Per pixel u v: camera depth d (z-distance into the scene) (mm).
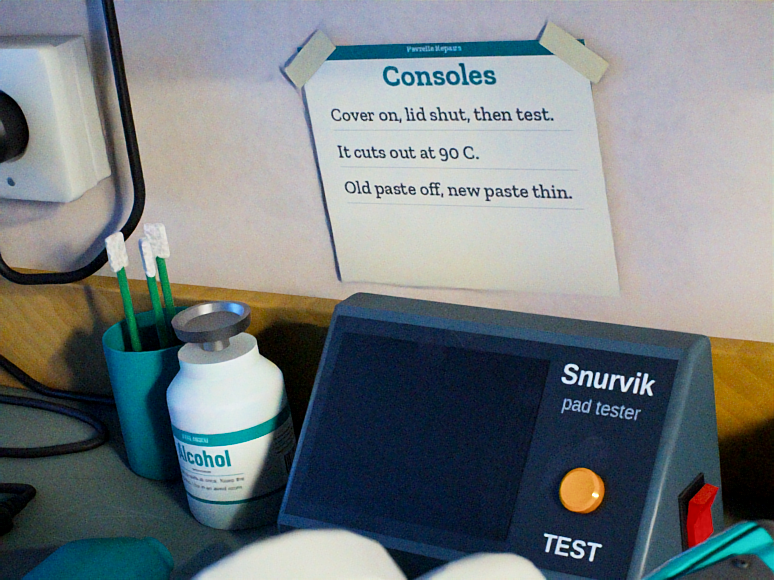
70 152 901
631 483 668
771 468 759
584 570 667
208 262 929
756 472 764
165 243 853
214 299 891
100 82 918
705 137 750
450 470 710
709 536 703
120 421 870
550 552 677
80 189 910
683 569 393
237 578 319
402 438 727
